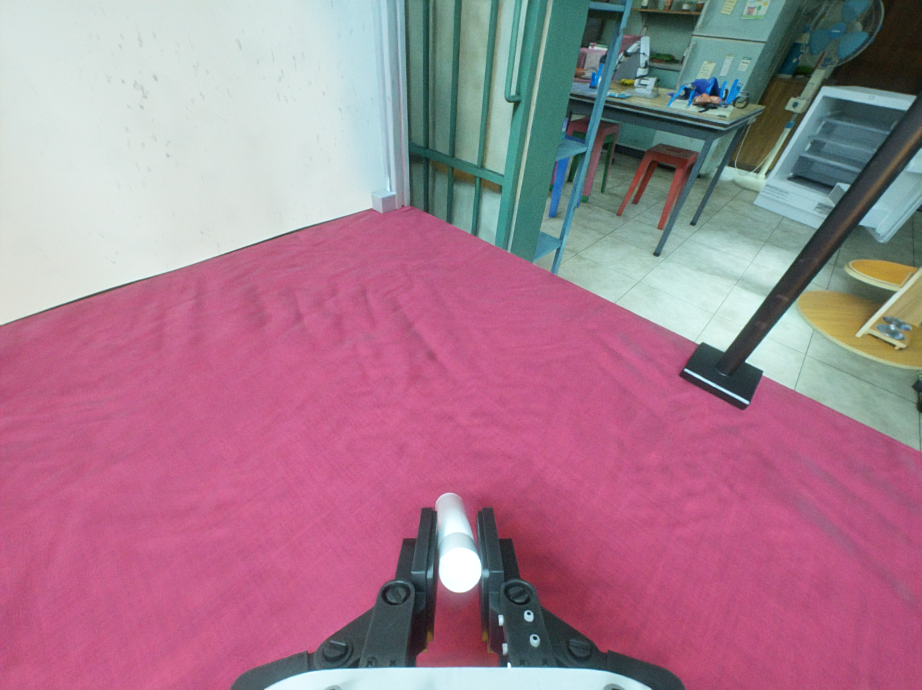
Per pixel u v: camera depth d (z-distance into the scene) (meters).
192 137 0.401
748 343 0.325
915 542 0.256
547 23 0.649
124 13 0.322
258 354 0.354
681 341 0.405
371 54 0.492
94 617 0.200
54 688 0.179
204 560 0.224
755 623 0.216
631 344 0.396
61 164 0.342
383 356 0.361
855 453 0.309
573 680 0.085
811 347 1.707
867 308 1.950
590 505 0.263
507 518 0.253
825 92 2.506
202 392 0.317
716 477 0.285
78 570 0.216
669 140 3.447
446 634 0.204
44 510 0.239
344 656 0.102
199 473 0.264
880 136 2.628
